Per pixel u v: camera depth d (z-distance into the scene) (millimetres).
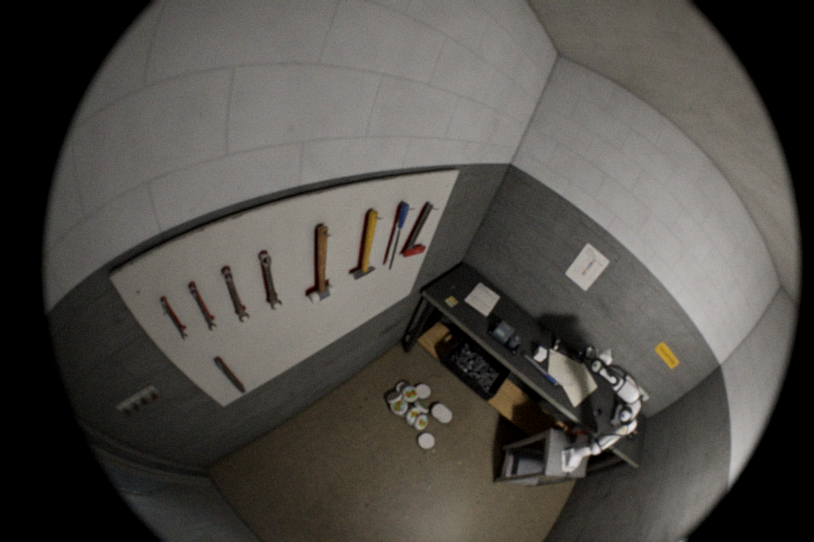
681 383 1063
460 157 1110
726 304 700
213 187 386
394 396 1939
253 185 474
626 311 1402
